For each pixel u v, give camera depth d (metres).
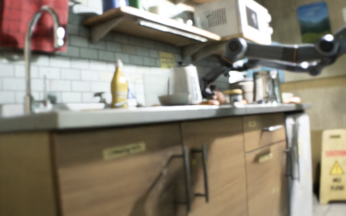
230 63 1.229
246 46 1.245
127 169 0.713
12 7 1.012
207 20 1.941
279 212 1.494
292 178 1.552
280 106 1.502
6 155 0.700
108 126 0.705
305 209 1.862
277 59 1.213
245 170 1.202
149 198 0.762
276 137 1.511
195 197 0.919
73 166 0.598
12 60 1.067
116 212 0.674
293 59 1.183
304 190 1.853
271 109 1.395
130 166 0.721
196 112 0.902
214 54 2.243
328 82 2.821
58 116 0.548
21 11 1.038
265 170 1.368
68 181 0.585
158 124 0.813
